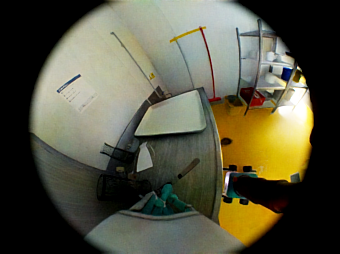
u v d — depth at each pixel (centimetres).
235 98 89.8
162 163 27.5
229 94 105.6
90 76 24.1
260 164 39.0
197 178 18.1
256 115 70.5
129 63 54.5
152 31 44.1
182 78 109.7
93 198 7.0
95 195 8.5
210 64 70.2
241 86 80.9
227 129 93.6
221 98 118.7
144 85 78.0
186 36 47.9
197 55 69.4
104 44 22.2
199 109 35.0
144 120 56.5
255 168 41.5
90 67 21.6
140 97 71.9
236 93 93.4
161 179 23.1
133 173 31.0
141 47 66.4
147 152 35.4
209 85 106.7
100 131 35.1
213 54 60.1
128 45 46.5
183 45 60.8
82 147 22.5
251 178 19.5
